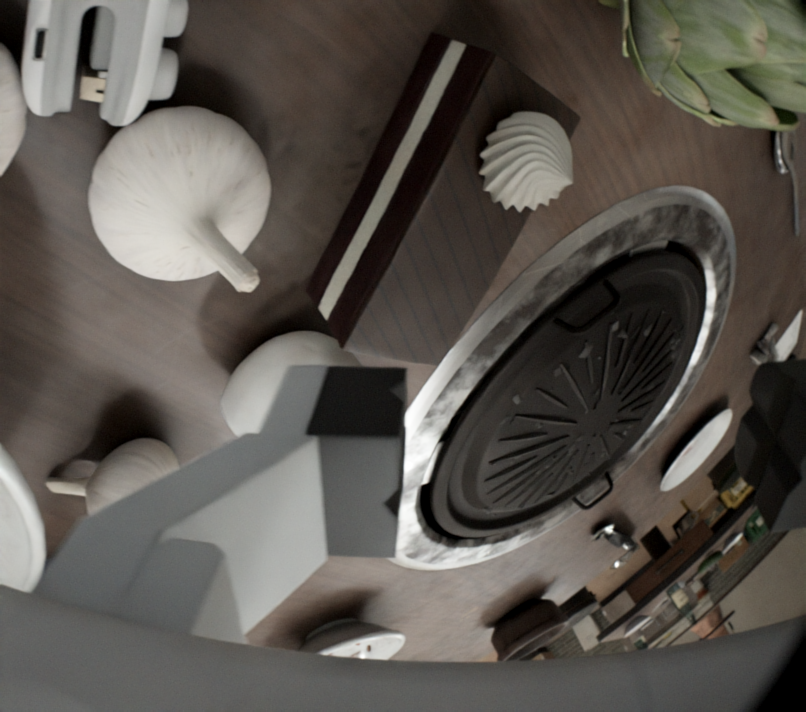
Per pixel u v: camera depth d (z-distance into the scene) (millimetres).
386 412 58
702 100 141
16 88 144
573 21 195
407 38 187
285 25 175
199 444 281
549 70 208
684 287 346
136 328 231
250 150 172
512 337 298
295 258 232
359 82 194
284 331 253
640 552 3871
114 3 131
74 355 231
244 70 181
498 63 157
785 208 336
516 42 197
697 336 385
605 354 336
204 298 232
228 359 254
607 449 426
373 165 210
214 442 283
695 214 289
